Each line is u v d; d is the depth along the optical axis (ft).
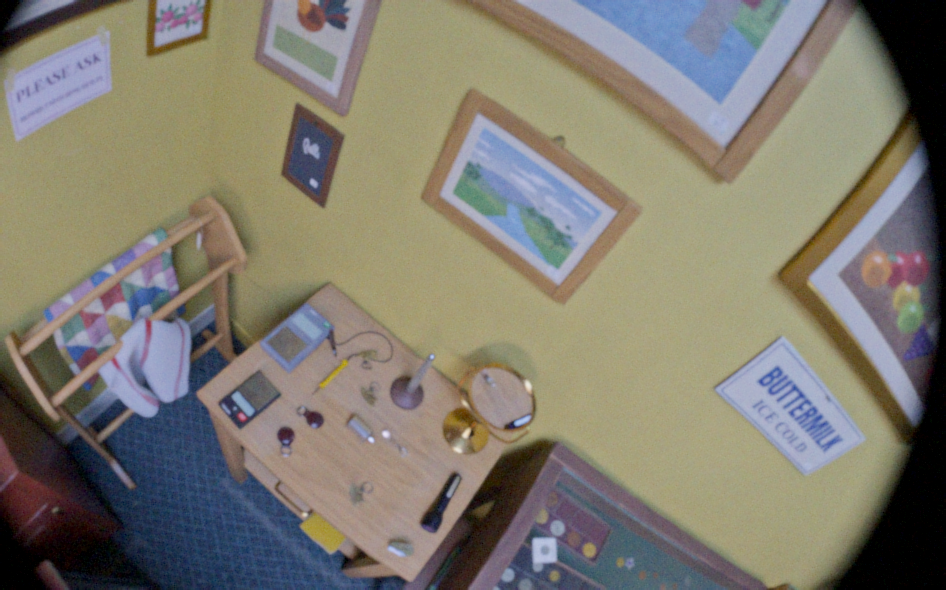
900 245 1.202
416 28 2.153
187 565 3.743
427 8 2.053
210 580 3.747
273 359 3.107
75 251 2.938
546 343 2.842
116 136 2.720
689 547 2.815
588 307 2.519
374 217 3.095
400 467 2.976
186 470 4.476
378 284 3.460
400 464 2.990
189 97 3.183
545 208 2.303
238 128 3.439
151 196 3.506
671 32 1.490
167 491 4.205
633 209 2.009
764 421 2.131
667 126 1.695
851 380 1.661
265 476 4.234
